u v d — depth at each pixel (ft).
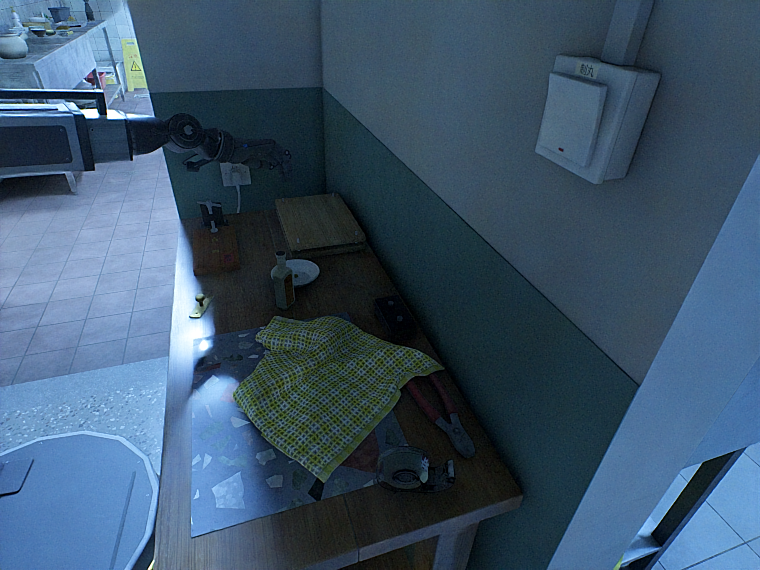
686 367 1.335
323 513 1.834
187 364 2.501
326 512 1.838
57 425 5.397
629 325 1.313
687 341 1.252
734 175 0.976
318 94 4.656
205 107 4.391
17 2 14.088
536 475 1.900
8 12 13.326
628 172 1.235
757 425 2.852
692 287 1.113
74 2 18.731
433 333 2.759
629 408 1.363
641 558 4.107
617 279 1.330
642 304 1.258
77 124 2.387
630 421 1.413
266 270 3.313
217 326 2.776
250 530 1.769
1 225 9.452
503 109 1.736
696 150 1.047
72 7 18.796
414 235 2.809
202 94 4.322
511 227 1.806
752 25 0.901
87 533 3.590
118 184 11.413
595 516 1.779
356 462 2.026
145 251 8.762
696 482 3.443
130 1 3.784
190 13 3.957
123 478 3.985
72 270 8.141
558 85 1.236
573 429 1.620
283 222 3.691
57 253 8.604
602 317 1.410
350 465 2.013
